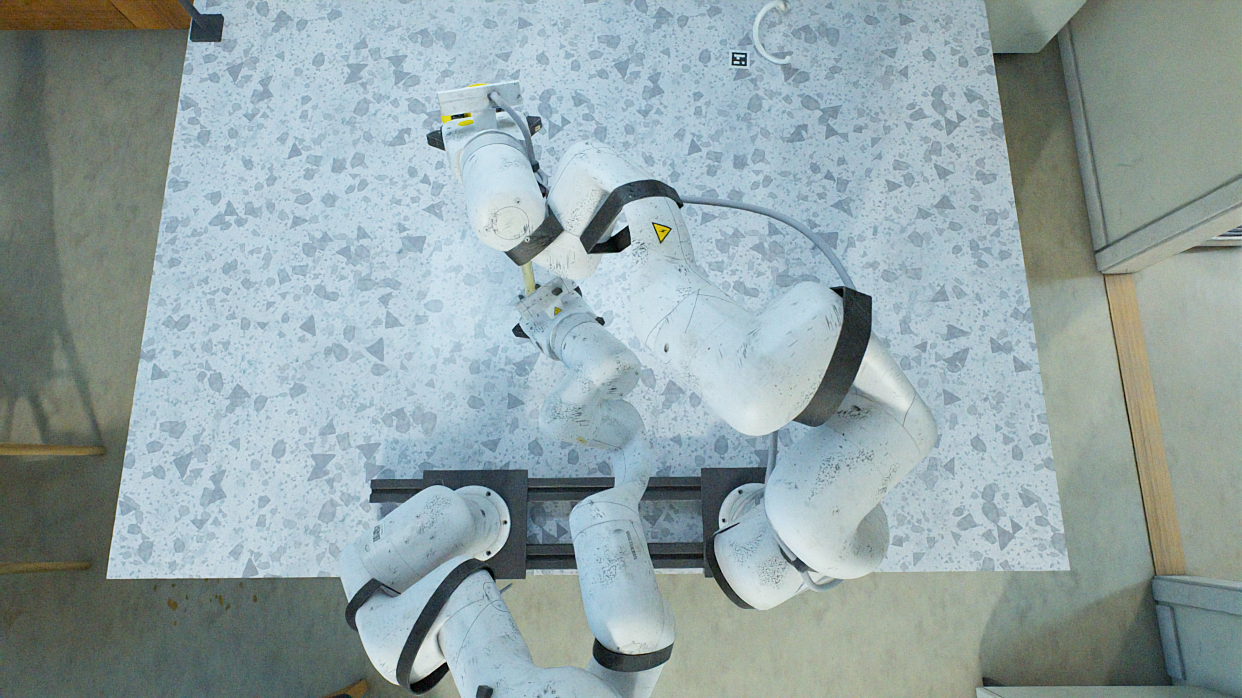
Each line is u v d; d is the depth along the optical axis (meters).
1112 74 2.103
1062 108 2.286
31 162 2.254
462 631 0.740
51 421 2.061
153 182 2.236
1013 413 1.221
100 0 2.040
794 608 1.935
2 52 2.347
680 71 1.378
